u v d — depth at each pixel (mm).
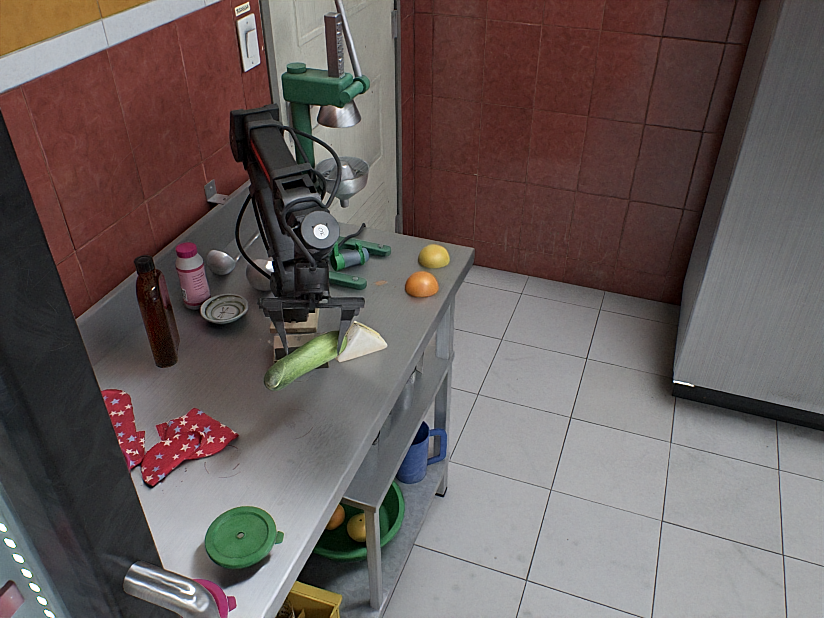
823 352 2111
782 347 2149
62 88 1198
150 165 1447
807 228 1924
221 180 1694
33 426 356
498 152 2834
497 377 2581
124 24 1300
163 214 1518
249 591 971
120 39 1298
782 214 1927
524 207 2931
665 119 2537
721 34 2324
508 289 3025
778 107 1782
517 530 2055
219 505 1085
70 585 453
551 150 2752
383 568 1776
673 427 2382
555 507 2121
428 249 1614
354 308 1146
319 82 1355
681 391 2476
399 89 2645
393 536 1761
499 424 2393
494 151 2838
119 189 1376
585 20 2445
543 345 2726
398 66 2588
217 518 1016
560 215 2894
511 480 2202
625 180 2716
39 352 348
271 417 1235
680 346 2342
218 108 1623
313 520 1063
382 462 1550
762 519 2086
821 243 1934
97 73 1264
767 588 1909
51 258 343
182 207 1574
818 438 2343
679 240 2775
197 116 1557
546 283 3062
